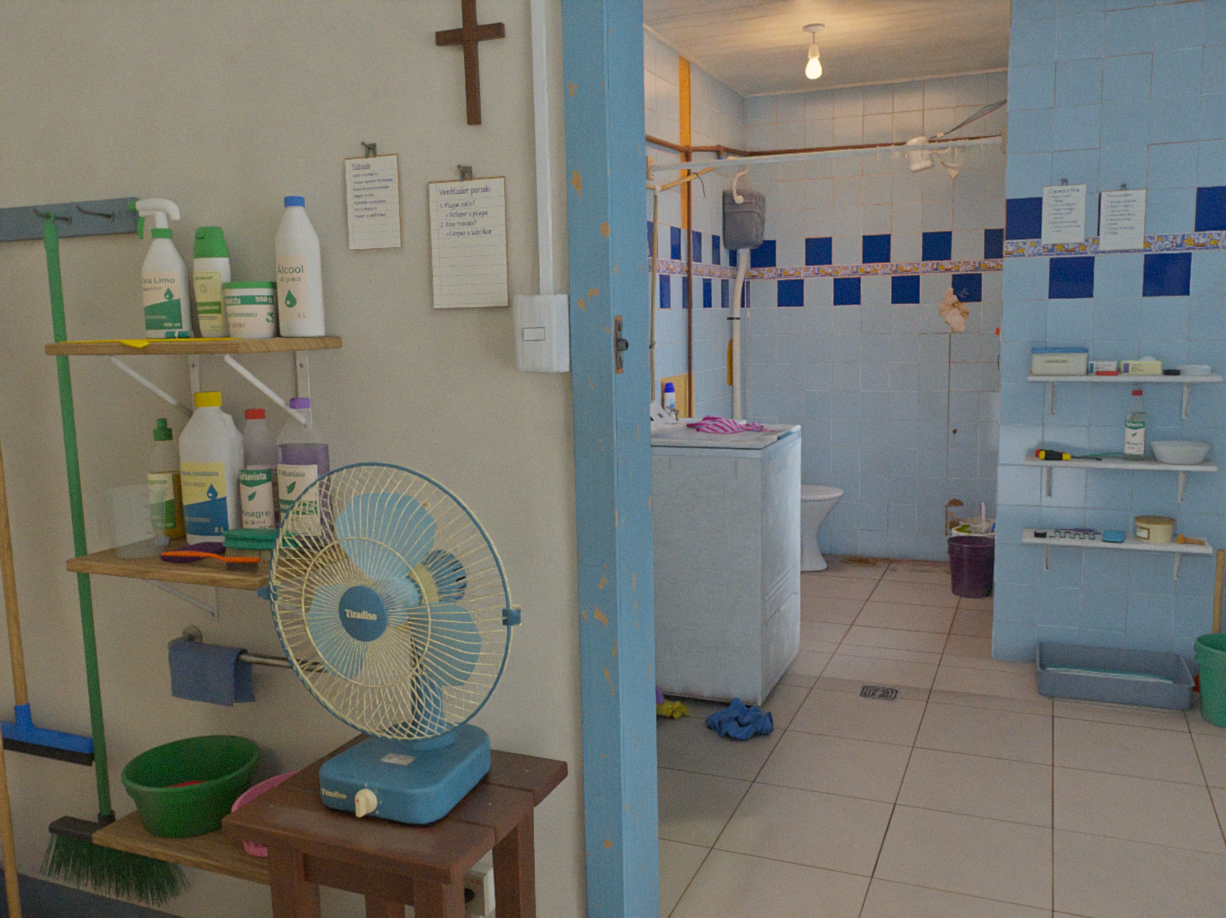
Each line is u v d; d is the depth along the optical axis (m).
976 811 2.788
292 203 1.727
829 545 5.752
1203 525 3.656
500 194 1.638
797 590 3.949
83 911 2.263
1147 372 3.587
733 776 3.032
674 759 3.156
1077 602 3.851
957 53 4.766
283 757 1.981
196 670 1.923
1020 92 3.693
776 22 4.185
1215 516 3.638
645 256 1.713
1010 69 3.695
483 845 1.458
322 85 1.744
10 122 2.029
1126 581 3.777
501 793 1.595
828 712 3.497
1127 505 3.742
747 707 3.533
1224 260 3.523
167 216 1.910
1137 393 3.574
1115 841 2.617
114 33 1.900
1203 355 3.585
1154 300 3.620
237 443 1.852
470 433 1.725
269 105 1.790
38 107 1.996
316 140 1.763
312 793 1.617
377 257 1.748
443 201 1.679
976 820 2.740
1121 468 3.569
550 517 1.689
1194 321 3.582
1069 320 3.732
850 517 5.686
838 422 5.641
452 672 1.528
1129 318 3.657
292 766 1.975
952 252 5.301
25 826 2.300
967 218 5.251
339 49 1.722
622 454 1.648
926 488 5.509
